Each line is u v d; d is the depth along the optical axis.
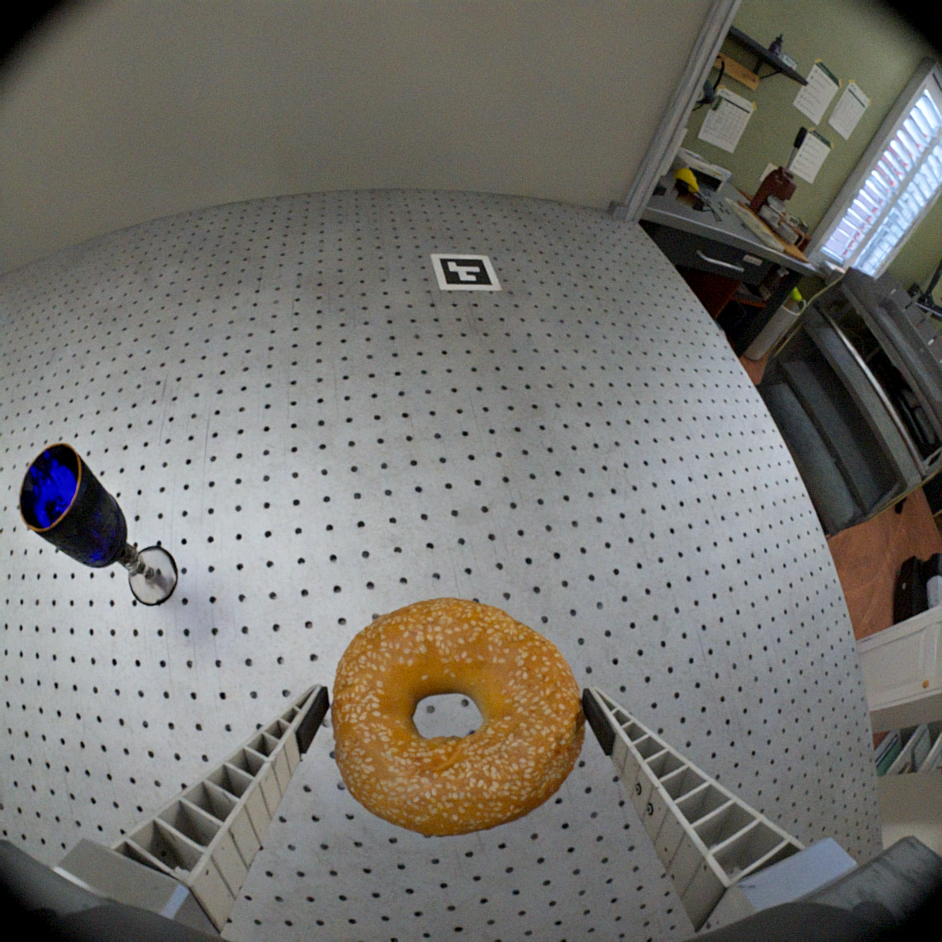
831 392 1.361
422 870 0.226
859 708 0.339
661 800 0.074
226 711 0.258
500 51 0.427
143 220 0.503
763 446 0.502
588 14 0.366
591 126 0.567
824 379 1.382
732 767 0.297
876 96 0.807
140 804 0.193
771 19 0.655
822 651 0.372
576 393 0.469
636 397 0.487
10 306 0.378
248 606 0.302
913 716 0.789
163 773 0.216
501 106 0.520
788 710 0.331
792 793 0.282
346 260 0.511
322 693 0.133
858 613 1.511
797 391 1.277
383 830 0.239
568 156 0.622
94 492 0.180
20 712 0.185
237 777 0.079
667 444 0.462
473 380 0.449
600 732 0.118
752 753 0.309
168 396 0.371
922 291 1.893
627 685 0.328
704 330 0.597
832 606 0.405
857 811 0.264
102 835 0.163
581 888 0.229
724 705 0.328
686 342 0.567
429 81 0.461
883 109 0.853
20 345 0.353
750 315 1.914
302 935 0.170
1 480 0.274
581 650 0.337
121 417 0.348
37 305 0.390
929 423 1.670
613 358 0.511
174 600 0.287
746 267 1.123
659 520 0.412
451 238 0.578
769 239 1.054
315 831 0.227
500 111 0.529
